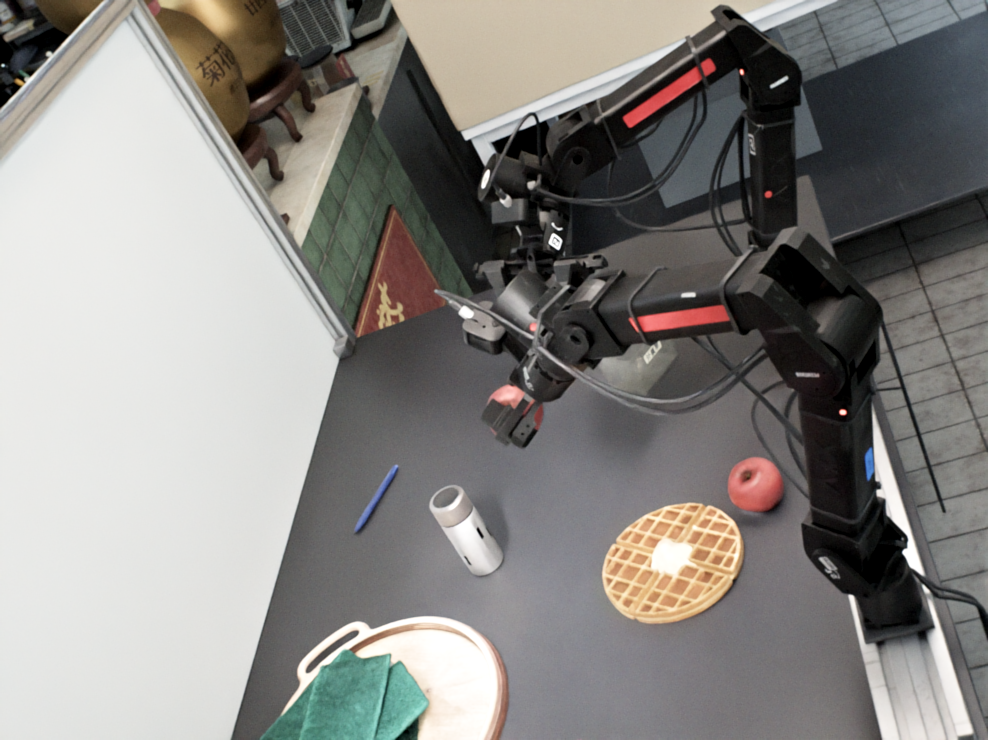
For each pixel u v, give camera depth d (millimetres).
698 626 1357
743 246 1927
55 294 1499
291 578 1761
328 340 2207
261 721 1549
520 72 2490
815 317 971
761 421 1580
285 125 2916
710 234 1999
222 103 2340
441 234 3328
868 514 1122
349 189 2689
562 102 2544
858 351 962
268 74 2690
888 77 3228
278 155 2762
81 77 1710
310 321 2161
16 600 1274
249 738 1534
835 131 3127
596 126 1448
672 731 1262
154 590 1498
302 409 2024
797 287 985
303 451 1980
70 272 1542
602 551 1520
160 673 1458
